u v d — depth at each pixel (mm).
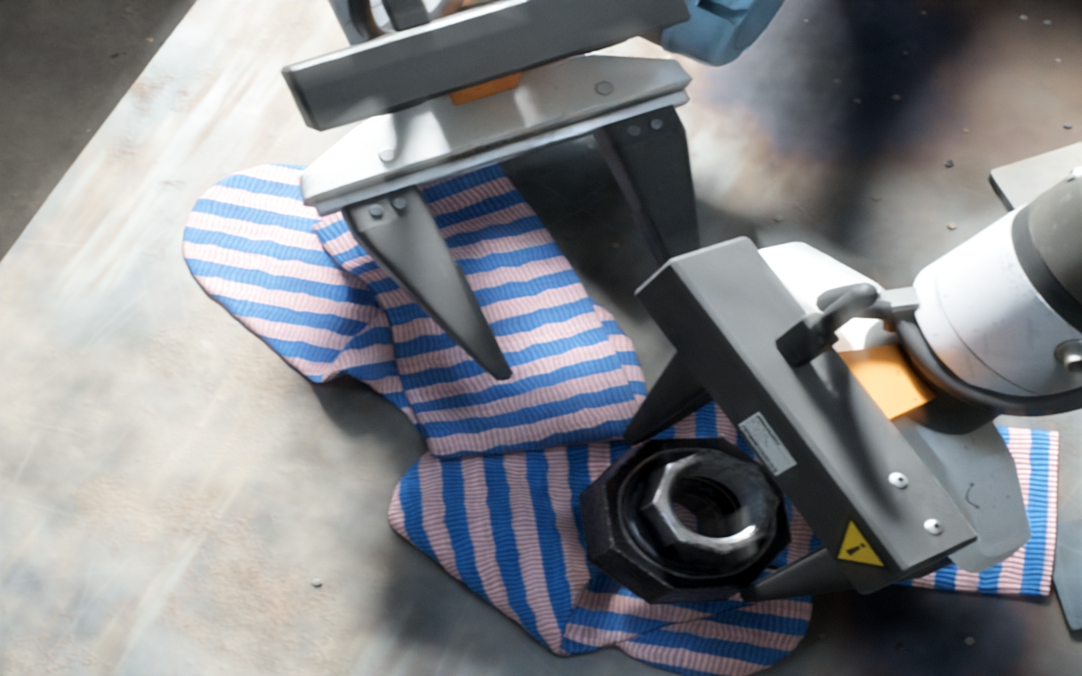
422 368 821
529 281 840
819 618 787
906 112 888
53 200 862
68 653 775
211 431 817
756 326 598
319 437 817
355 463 812
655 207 733
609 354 825
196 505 803
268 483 808
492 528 781
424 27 654
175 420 819
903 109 888
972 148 880
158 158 871
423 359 821
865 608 789
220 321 838
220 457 812
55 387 824
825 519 590
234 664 775
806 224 863
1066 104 891
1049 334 592
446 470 804
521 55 660
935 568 656
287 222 855
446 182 865
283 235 853
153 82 888
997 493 648
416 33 653
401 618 784
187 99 885
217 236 852
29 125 1873
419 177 730
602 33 664
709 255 606
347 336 832
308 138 877
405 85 655
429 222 722
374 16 716
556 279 843
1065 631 786
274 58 894
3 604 783
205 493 805
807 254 682
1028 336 595
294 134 878
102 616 782
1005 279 595
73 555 793
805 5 911
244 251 849
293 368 830
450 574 792
